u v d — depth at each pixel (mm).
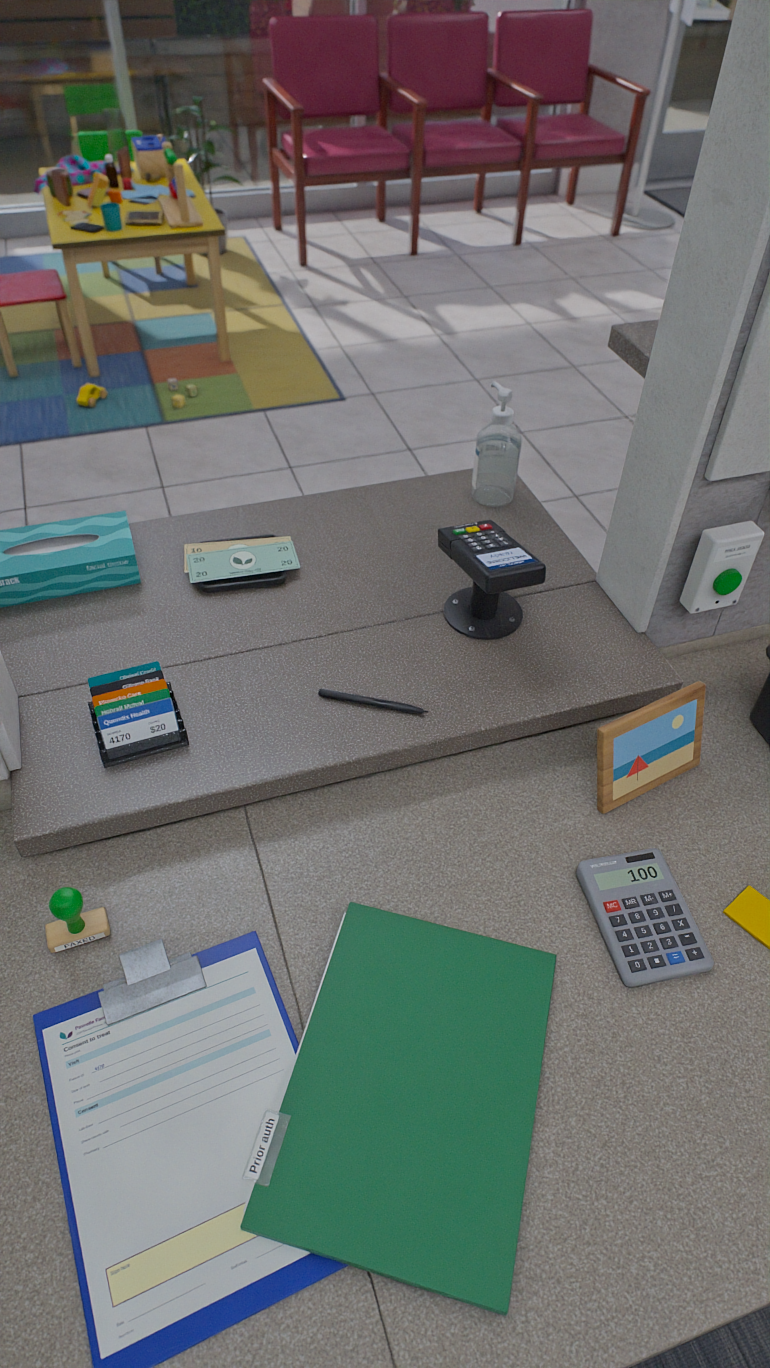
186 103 5887
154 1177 761
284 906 957
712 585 1107
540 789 1079
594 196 5140
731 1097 825
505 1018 862
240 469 2953
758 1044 861
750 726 1162
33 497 2807
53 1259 721
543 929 944
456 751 1081
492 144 4172
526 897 972
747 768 1111
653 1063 846
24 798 978
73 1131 786
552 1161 782
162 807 978
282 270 4217
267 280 4111
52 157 5440
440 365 3538
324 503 1403
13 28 5237
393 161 4072
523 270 4288
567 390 3410
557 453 3074
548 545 1337
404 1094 807
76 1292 706
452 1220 736
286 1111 792
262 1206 737
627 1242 739
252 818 1039
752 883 991
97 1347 678
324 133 4224
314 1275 714
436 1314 701
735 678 1226
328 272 4212
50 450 3011
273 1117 787
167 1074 823
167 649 1154
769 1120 811
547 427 3202
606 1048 855
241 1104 806
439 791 1074
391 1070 822
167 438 3085
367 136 4205
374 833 1027
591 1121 807
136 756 1024
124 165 3461
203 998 876
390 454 3044
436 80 4346
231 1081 820
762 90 795
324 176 4055
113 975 896
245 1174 753
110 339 3626
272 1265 717
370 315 3869
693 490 1043
